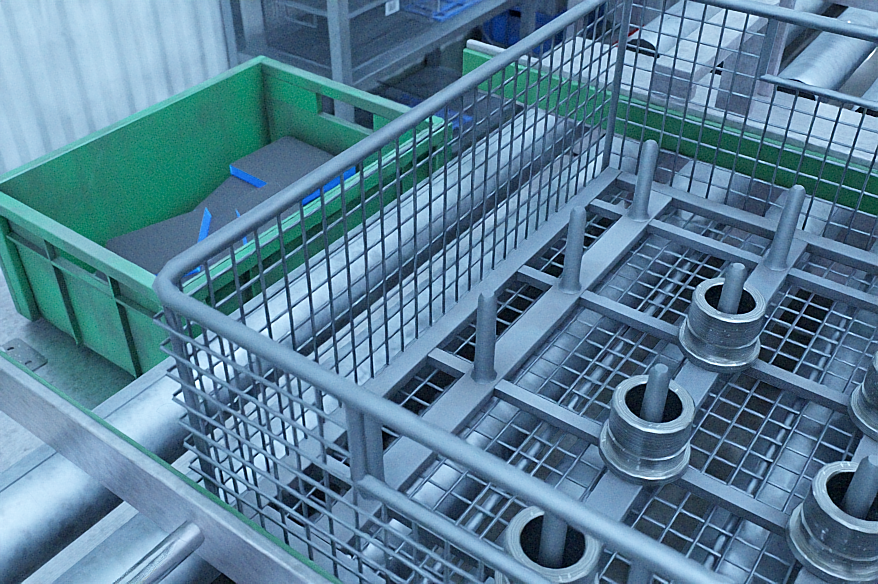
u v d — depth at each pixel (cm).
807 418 47.2
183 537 36.3
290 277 57.8
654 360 50.3
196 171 111.8
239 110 113.8
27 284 96.1
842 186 56.9
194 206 113.7
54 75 212.5
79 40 214.8
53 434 42.0
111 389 92.1
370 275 59.9
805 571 38.8
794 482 44.9
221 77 110.1
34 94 210.5
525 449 72.3
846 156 57.9
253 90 114.5
